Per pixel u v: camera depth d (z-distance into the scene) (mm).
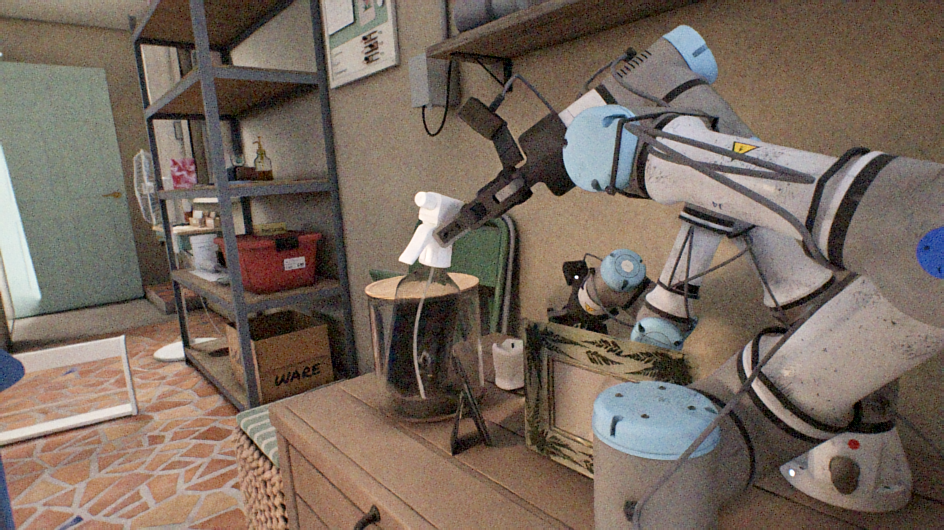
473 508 596
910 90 716
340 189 2088
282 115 2420
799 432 382
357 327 2172
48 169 4253
